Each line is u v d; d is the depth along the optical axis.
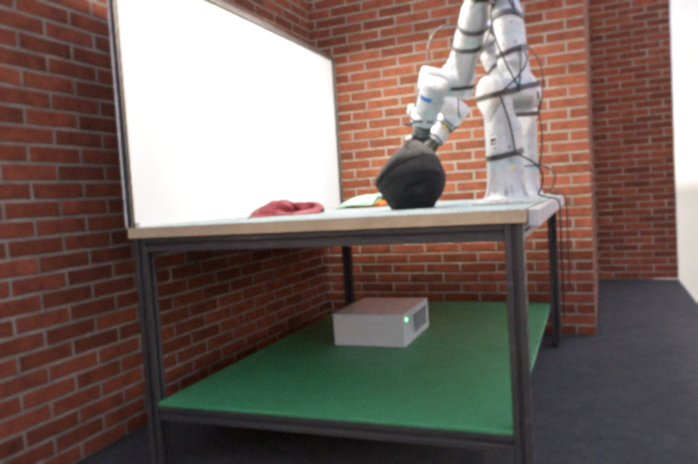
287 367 2.367
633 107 5.332
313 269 3.972
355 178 3.999
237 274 3.153
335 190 3.697
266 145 2.917
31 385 2.009
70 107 2.196
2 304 1.923
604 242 5.508
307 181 3.331
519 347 1.601
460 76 2.337
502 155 2.055
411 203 2.118
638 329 3.600
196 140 2.393
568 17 3.426
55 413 2.092
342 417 1.794
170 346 2.652
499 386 1.984
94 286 2.271
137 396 2.457
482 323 2.930
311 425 1.845
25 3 2.038
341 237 1.762
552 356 3.146
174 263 2.696
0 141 1.936
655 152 5.293
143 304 2.035
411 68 3.797
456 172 3.738
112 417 2.330
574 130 3.459
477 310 3.253
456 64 2.312
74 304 2.183
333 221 1.744
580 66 3.421
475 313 3.177
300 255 3.810
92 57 2.300
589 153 3.608
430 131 2.438
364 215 1.812
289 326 3.647
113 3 1.968
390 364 2.320
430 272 3.851
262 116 2.891
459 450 2.077
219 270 3.007
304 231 1.793
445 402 1.865
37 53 2.075
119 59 1.983
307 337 2.863
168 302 2.650
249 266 3.261
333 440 2.230
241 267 3.190
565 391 2.603
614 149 5.417
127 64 2.046
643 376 2.737
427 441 1.702
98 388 2.272
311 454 2.119
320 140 3.515
